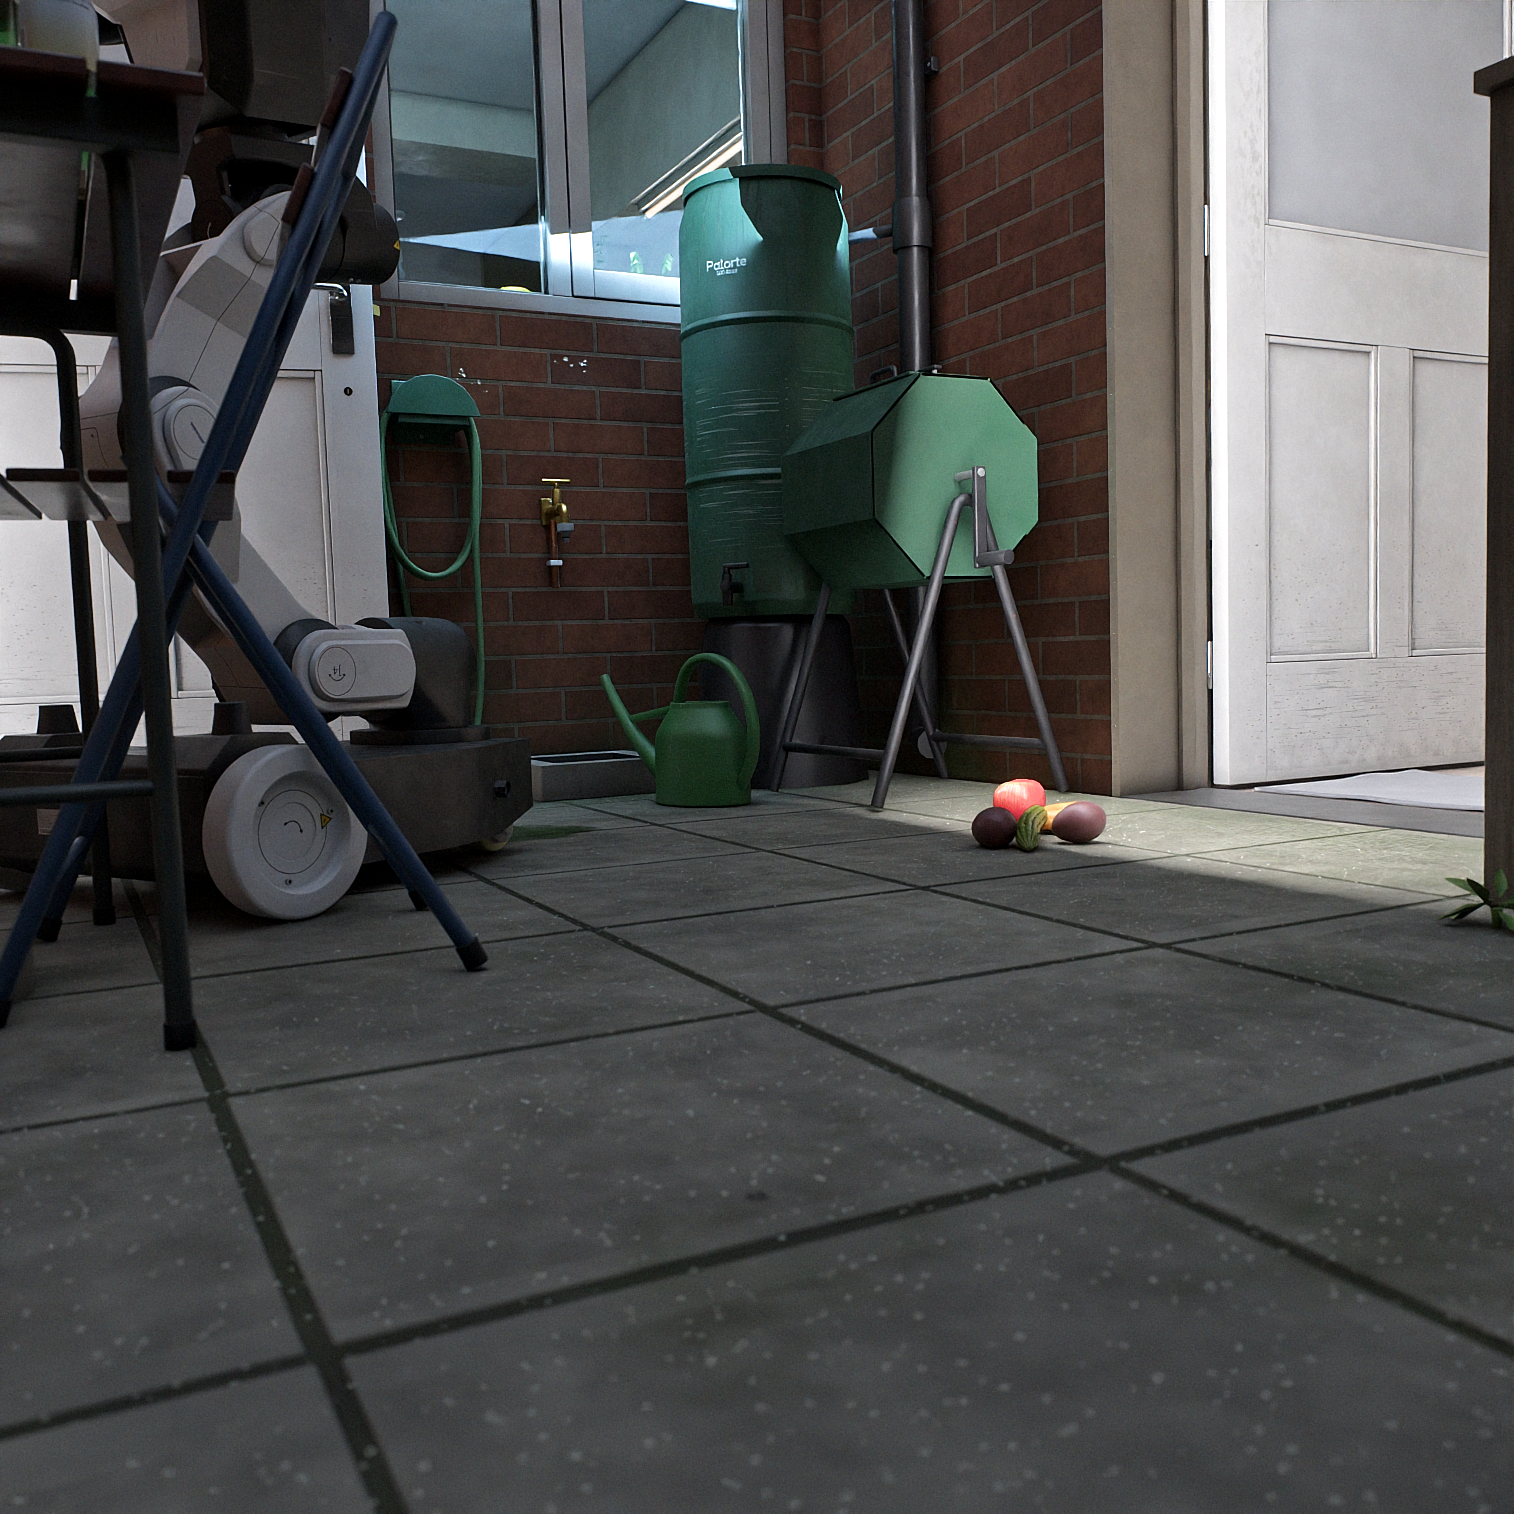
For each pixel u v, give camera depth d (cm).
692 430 302.6
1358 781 271.0
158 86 101.0
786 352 292.0
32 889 116.0
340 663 188.6
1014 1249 67.4
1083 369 263.1
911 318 300.4
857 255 330.5
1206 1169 76.8
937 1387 55.1
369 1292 65.1
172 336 172.0
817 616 287.9
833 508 262.4
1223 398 262.7
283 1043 108.9
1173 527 264.1
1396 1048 98.1
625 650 325.5
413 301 299.2
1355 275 275.6
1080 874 176.0
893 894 166.2
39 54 97.5
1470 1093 87.9
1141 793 264.2
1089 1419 52.5
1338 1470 48.8
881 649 332.4
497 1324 61.5
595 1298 63.7
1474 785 259.3
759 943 140.7
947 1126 85.2
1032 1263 65.9
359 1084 97.6
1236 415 263.4
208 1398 56.0
